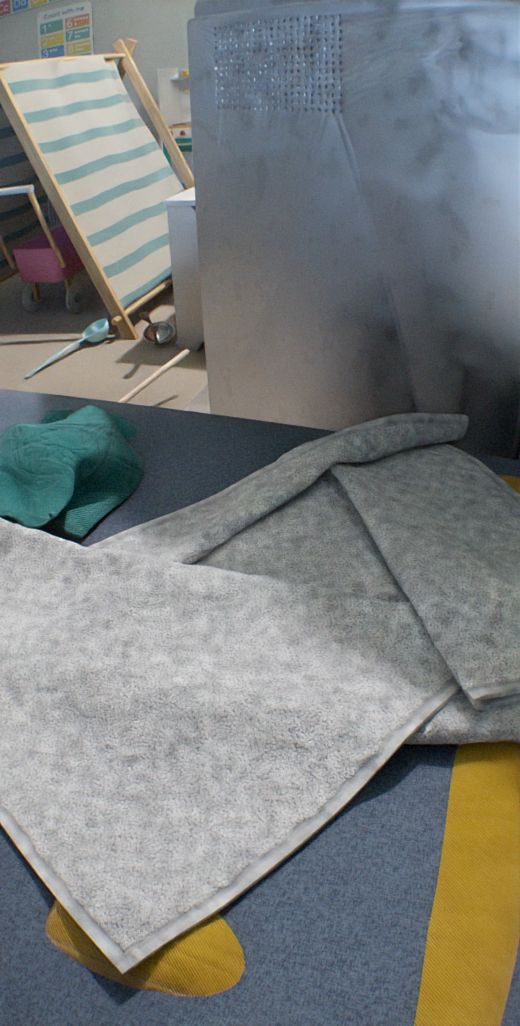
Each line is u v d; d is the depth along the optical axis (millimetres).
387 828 313
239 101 790
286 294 885
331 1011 228
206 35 749
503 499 528
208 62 773
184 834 306
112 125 2091
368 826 314
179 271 1750
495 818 308
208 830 308
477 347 699
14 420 666
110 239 2027
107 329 1949
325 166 731
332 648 405
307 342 898
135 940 250
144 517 544
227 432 640
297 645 408
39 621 429
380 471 567
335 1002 231
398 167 659
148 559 464
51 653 400
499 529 497
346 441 561
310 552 489
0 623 421
